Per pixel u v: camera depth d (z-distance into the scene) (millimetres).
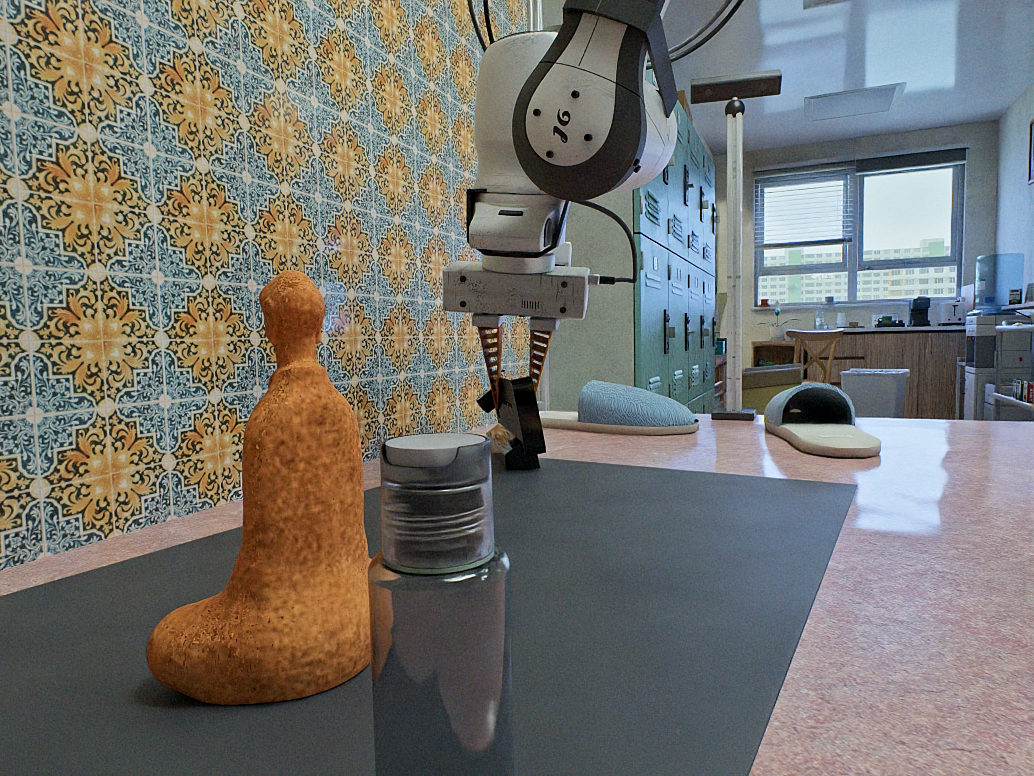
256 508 224
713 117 5271
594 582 333
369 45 689
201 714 221
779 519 439
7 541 377
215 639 223
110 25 430
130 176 444
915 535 402
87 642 277
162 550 400
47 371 396
